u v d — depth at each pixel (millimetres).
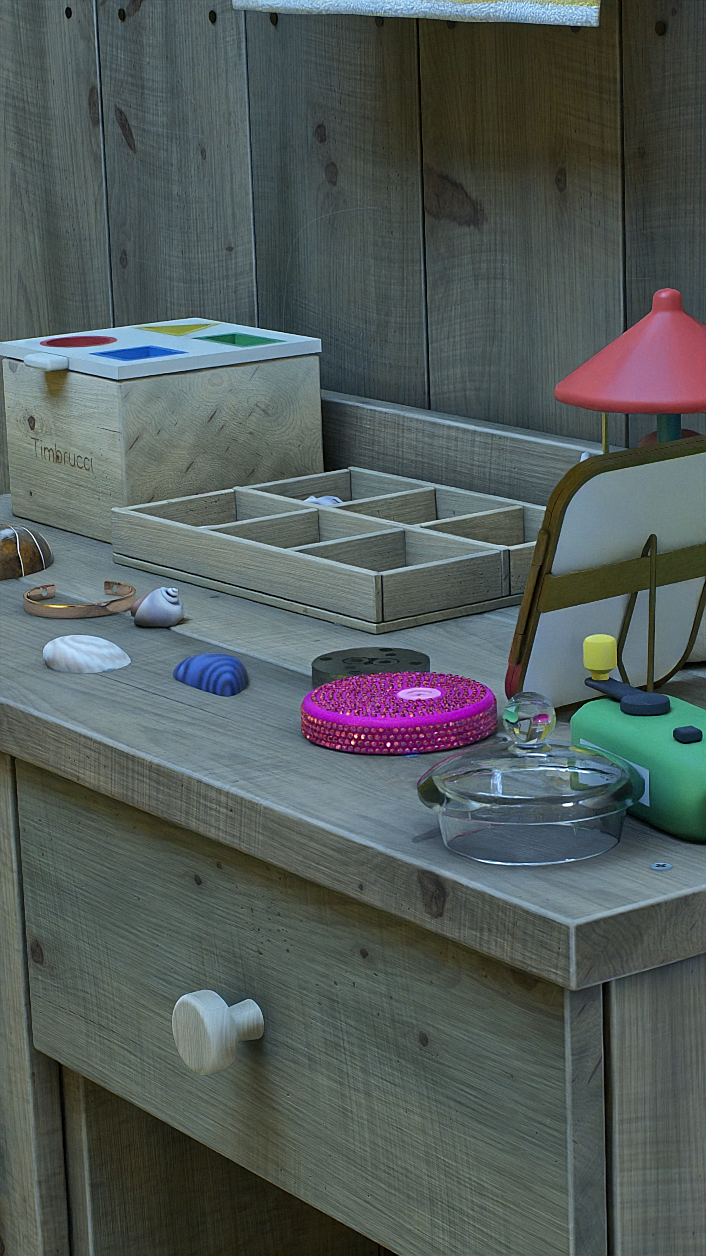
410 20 1940
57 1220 1688
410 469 1978
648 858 1296
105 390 1927
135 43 2211
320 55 2026
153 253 2238
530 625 1477
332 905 1383
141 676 1625
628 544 1490
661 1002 1277
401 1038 1354
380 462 2004
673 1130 1294
